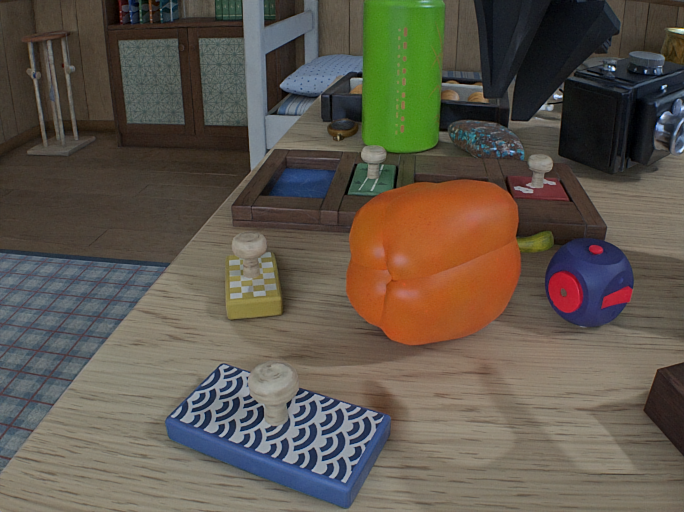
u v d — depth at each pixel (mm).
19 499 186
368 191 412
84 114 3303
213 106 2870
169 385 250
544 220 374
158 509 189
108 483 198
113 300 1677
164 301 312
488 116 592
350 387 252
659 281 333
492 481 204
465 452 217
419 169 457
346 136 585
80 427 223
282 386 203
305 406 224
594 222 371
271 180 441
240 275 315
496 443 221
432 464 212
